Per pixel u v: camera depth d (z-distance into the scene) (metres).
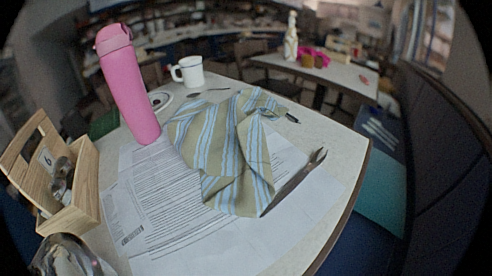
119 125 0.329
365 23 4.691
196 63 0.434
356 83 0.514
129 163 0.229
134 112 0.217
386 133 0.655
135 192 0.184
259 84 1.215
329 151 0.237
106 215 0.145
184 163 0.231
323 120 0.308
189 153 0.213
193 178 0.209
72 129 0.252
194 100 0.377
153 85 2.803
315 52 0.796
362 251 0.261
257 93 0.393
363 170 0.196
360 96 0.441
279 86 1.169
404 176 0.346
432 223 0.141
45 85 1.135
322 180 0.194
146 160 0.236
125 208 0.160
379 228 0.297
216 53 4.187
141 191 0.187
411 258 0.139
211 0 4.641
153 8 3.447
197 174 0.214
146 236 0.135
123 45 0.155
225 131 0.286
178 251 0.127
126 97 0.195
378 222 0.281
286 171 0.212
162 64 3.452
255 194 0.172
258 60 0.747
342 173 0.199
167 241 0.135
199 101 0.380
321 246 0.124
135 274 0.092
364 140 0.250
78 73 3.147
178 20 5.229
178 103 0.398
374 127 0.686
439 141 0.261
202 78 0.484
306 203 0.170
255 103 0.360
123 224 0.141
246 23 4.247
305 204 0.169
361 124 0.732
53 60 1.394
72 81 2.571
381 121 0.750
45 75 1.111
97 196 0.163
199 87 0.478
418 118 0.532
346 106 1.794
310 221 0.150
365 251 0.257
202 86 0.483
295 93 1.090
